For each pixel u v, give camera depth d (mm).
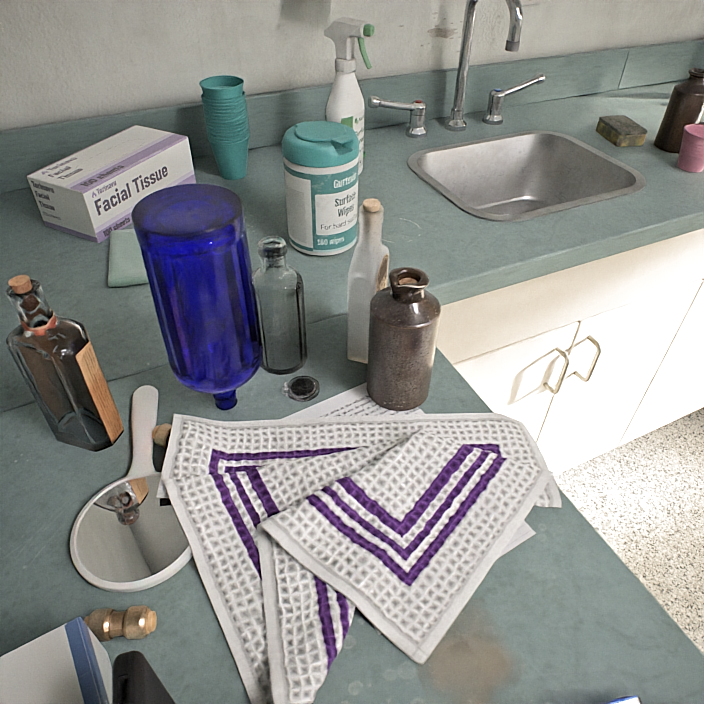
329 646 414
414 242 864
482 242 867
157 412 599
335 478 522
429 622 436
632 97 1406
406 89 1188
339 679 408
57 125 947
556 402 1199
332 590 449
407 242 863
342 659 418
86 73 935
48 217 871
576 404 1248
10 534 490
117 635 418
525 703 397
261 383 634
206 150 1085
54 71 913
